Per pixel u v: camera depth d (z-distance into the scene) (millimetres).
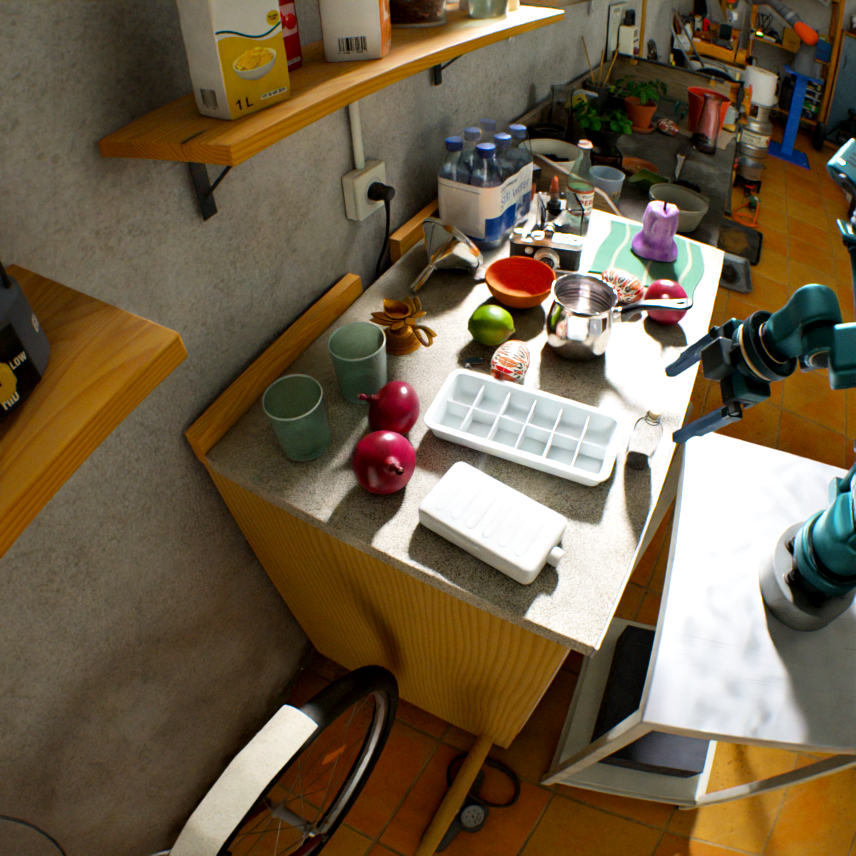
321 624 1182
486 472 751
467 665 870
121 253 578
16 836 583
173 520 826
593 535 682
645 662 1173
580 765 861
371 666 852
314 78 517
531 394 793
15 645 575
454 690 1040
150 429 726
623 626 1337
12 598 561
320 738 1315
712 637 612
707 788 1143
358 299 1000
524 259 977
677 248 1057
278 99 460
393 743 1307
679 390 832
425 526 696
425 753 1287
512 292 984
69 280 526
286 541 868
